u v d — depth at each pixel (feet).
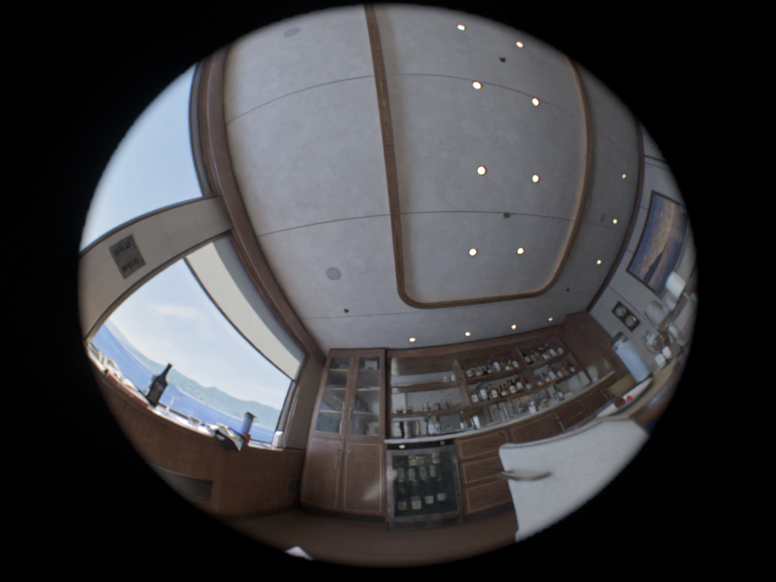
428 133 2.644
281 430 3.857
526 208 3.542
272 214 3.665
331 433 4.096
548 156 2.556
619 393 0.795
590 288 5.352
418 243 4.293
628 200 2.475
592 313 5.812
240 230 3.330
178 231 1.845
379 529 1.205
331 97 2.055
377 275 4.900
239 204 3.181
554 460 0.340
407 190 3.468
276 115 2.142
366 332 6.557
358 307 5.692
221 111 1.564
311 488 2.378
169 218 1.591
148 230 1.199
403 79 1.822
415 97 2.114
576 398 3.102
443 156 2.954
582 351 5.091
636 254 2.951
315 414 4.661
